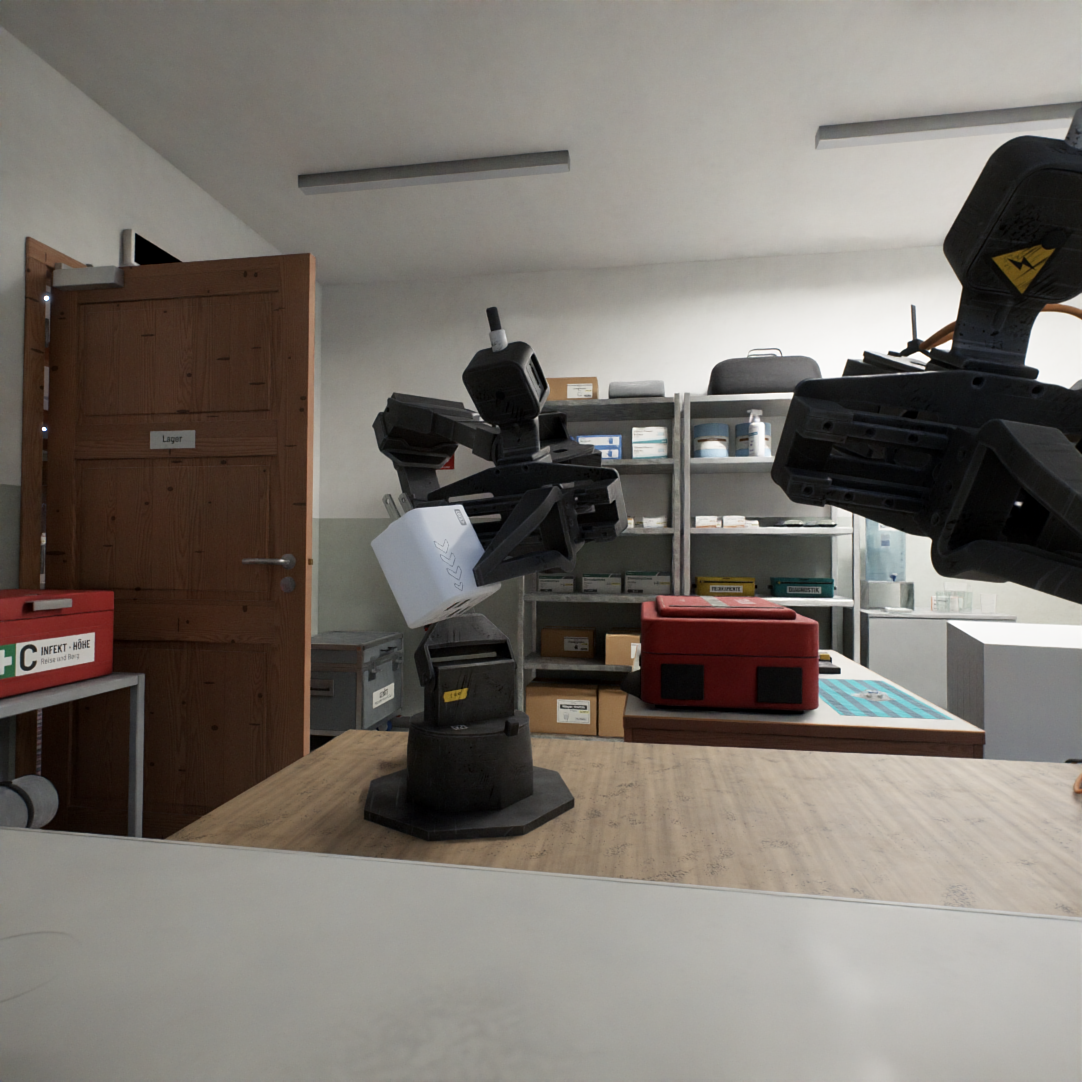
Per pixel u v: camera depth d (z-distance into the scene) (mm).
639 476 4022
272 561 2165
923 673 3295
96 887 404
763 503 3901
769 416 3876
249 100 2595
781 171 3054
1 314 2238
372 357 4318
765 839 604
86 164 2570
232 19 2201
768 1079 259
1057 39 2266
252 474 2263
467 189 3220
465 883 411
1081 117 231
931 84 2485
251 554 2258
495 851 577
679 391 3994
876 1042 279
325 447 4359
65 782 2352
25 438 2307
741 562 3915
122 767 2322
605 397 4066
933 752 1340
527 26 2223
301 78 2473
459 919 371
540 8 2150
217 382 2292
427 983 316
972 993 311
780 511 3885
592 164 3008
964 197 3266
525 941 350
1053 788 742
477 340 4205
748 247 3809
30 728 2327
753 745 1397
